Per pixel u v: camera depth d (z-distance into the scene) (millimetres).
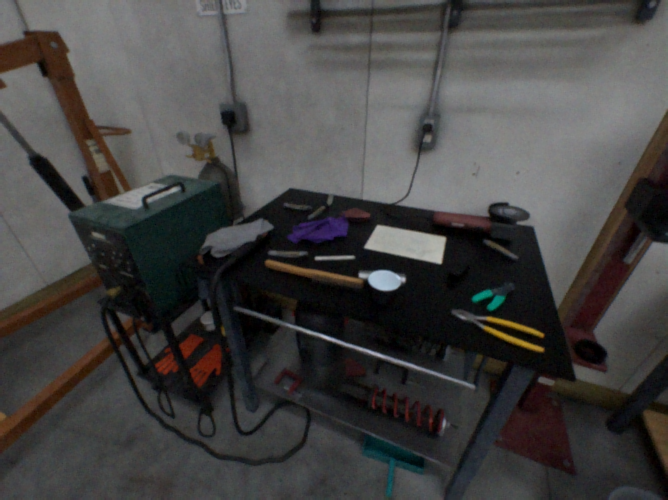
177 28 1287
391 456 1241
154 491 1146
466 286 809
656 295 1084
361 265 892
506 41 902
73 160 1939
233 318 1082
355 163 1278
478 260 912
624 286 1110
